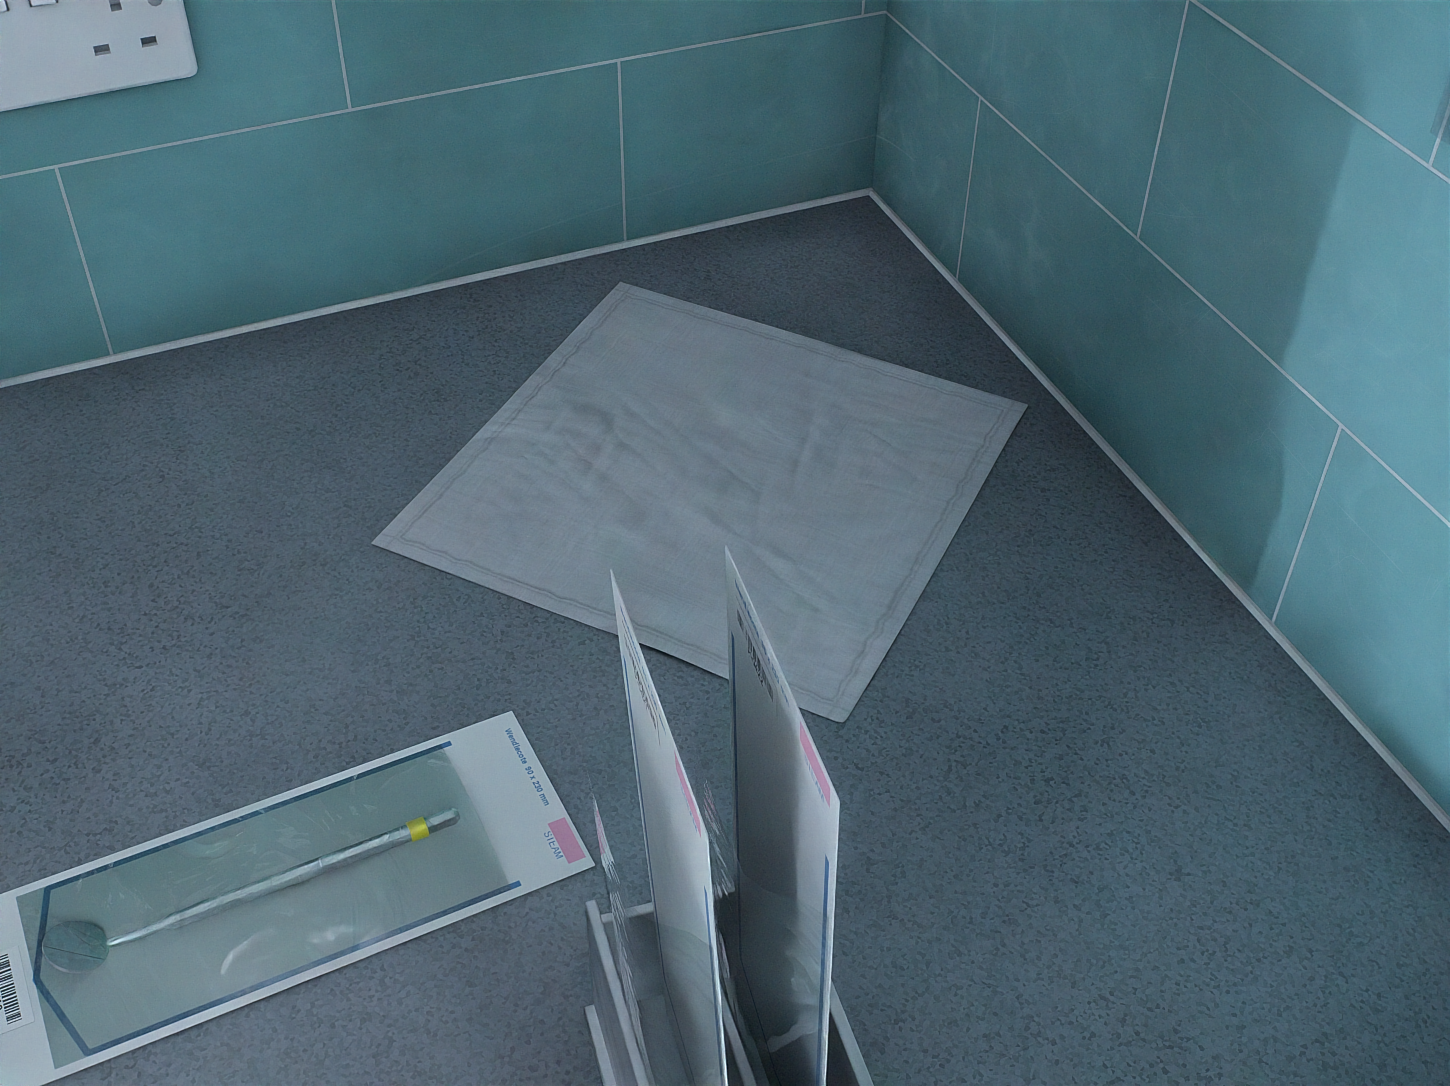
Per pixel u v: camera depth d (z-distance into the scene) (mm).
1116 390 810
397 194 884
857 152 990
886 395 861
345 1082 571
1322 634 706
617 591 425
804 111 955
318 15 802
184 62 781
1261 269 680
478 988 600
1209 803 666
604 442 830
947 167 913
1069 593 755
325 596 749
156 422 840
